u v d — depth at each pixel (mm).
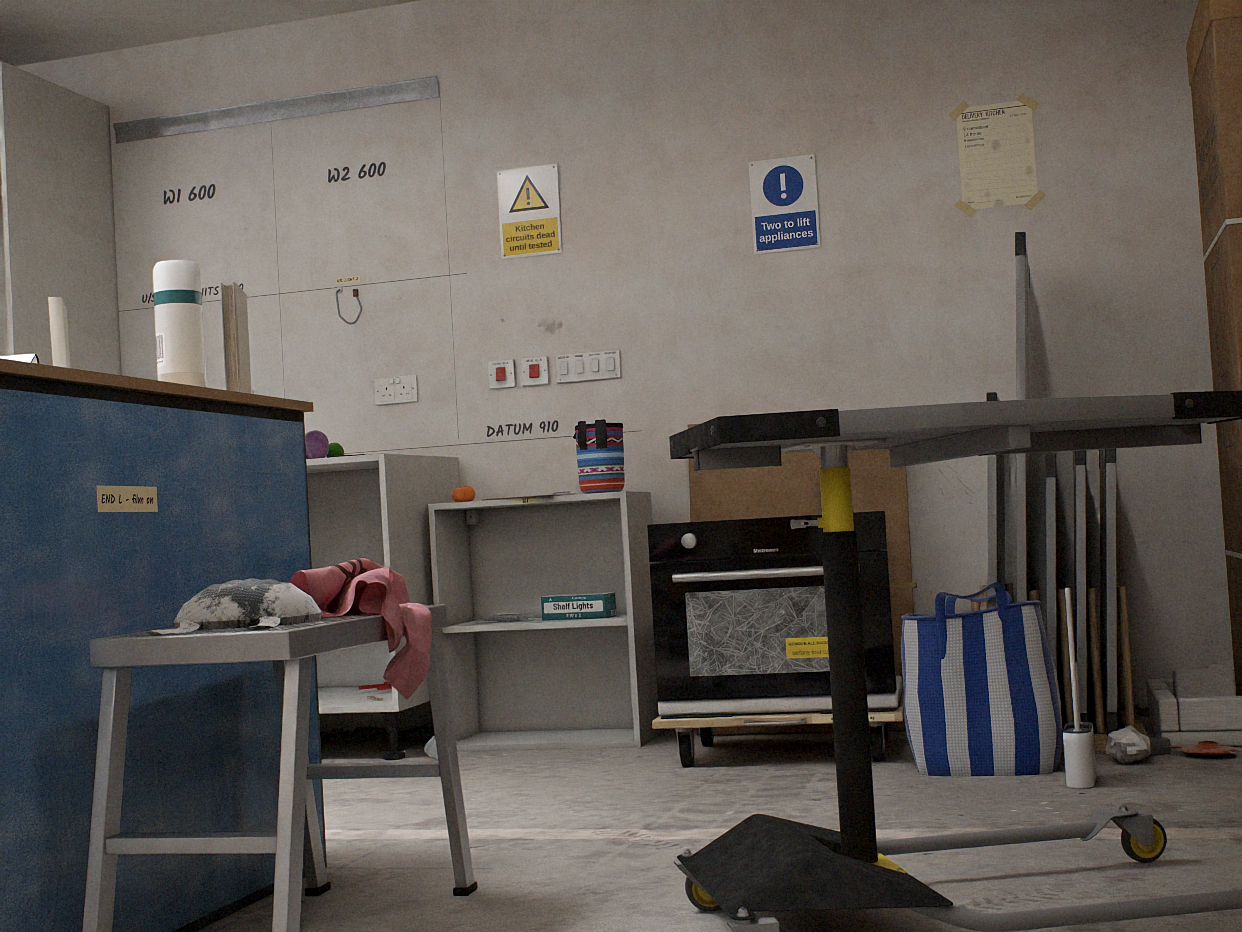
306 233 5025
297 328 5027
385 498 4305
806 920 2340
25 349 4721
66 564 2226
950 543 4436
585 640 4663
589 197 4761
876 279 4512
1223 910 2259
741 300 4621
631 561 4359
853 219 4534
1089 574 4329
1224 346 3882
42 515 2181
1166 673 4267
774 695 3831
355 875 2851
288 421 2904
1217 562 4237
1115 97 4338
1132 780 3361
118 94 5232
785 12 4604
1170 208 4291
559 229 4780
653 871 2738
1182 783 3290
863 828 2243
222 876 2574
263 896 2699
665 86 4701
